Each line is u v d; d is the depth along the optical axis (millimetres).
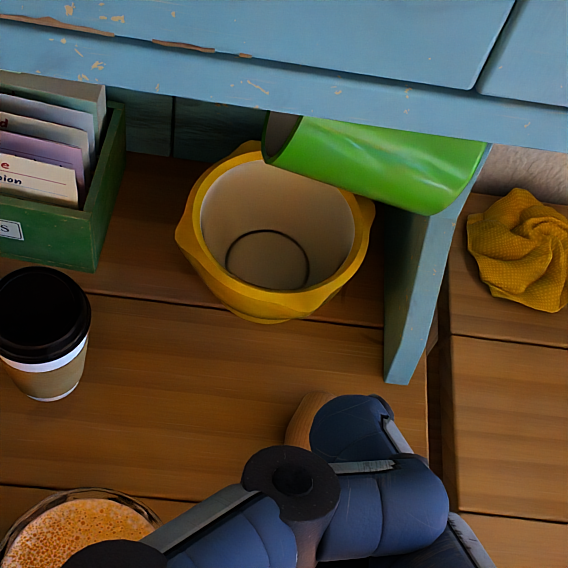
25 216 615
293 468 139
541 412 676
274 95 291
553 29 259
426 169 411
